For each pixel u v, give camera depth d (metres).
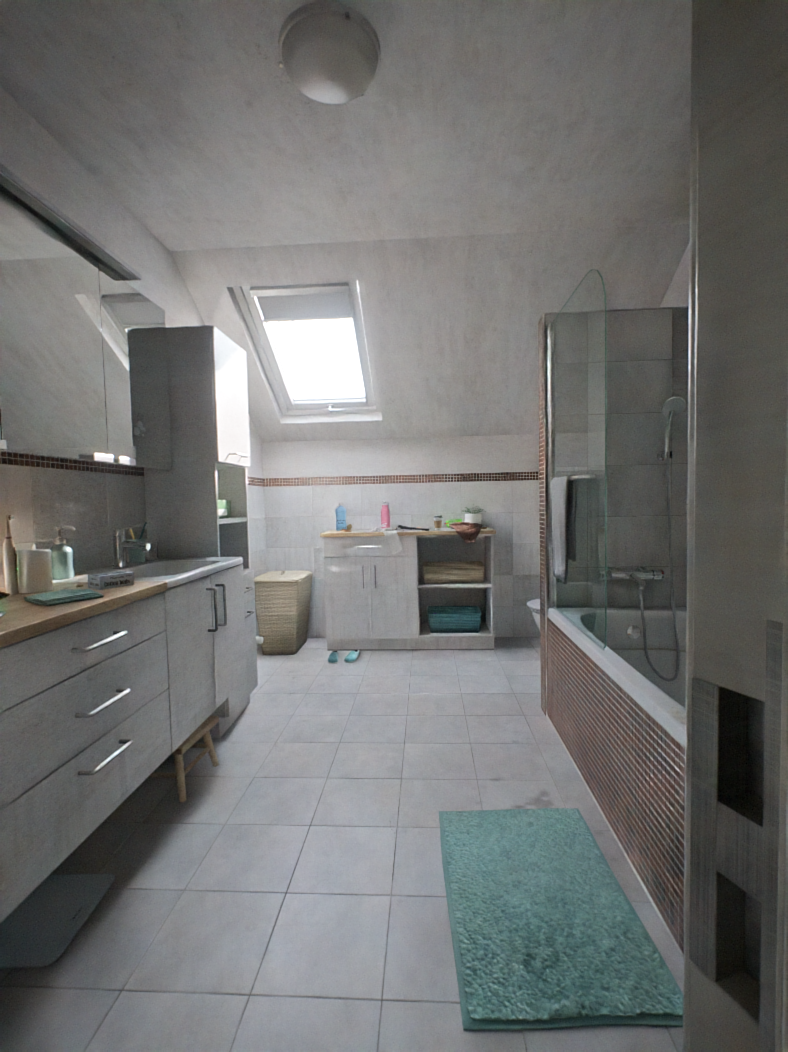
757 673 0.180
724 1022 0.197
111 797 1.337
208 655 1.942
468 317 3.013
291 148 1.915
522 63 1.564
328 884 1.474
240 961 1.232
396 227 2.484
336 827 1.731
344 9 1.368
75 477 1.901
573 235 2.567
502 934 1.274
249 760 2.198
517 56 1.539
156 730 1.563
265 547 4.126
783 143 0.165
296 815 1.803
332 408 3.869
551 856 1.555
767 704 0.176
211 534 2.361
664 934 1.281
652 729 1.351
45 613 1.159
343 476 4.075
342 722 2.556
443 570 3.736
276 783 2.012
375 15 1.399
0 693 0.997
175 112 1.728
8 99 1.633
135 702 1.454
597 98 1.708
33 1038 1.063
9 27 1.410
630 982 1.144
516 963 1.196
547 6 1.384
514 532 4.017
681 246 2.611
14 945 1.262
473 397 3.617
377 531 3.740
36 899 1.410
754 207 0.174
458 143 1.908
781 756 0.163
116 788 1.359
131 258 2.309
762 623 0.177
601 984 1.144
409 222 2.442
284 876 1.509
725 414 0.187
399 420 3.847
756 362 0.176
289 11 1.382
